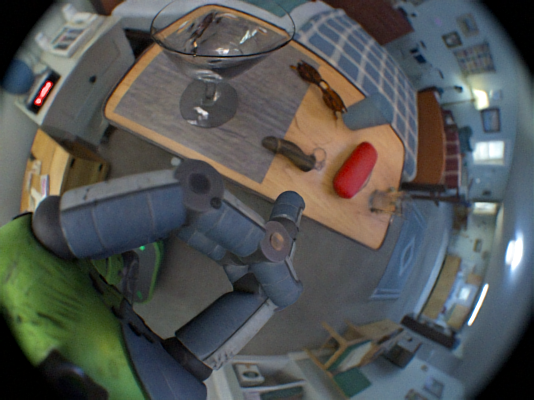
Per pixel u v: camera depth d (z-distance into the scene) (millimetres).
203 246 70
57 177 287
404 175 792
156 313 860
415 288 2406
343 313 1481
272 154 300
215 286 1012
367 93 610
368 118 388
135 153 797
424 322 2056
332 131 344
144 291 625
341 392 605
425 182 740
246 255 60
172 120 237
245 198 1049
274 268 61
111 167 738
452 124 695
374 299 1679
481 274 1828
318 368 1068
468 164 2013
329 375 846
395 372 797
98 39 160
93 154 616
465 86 838
